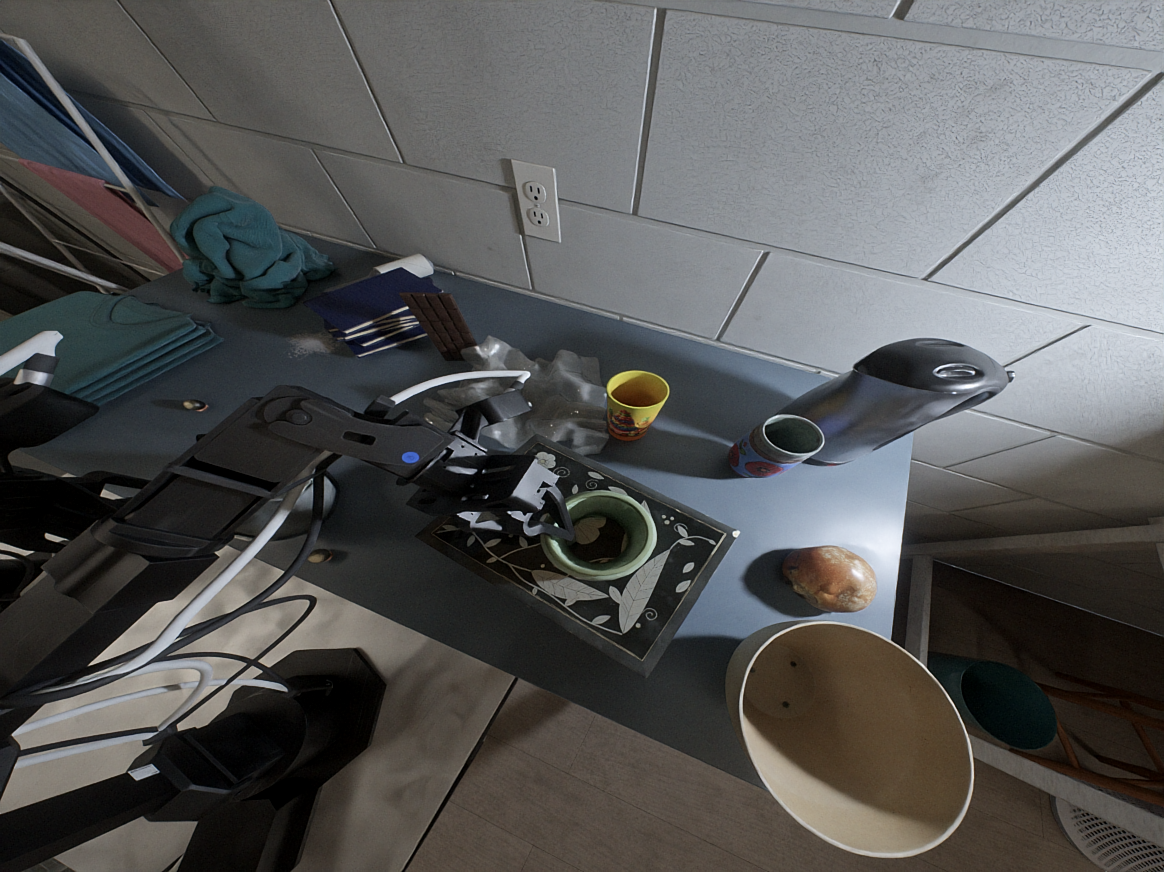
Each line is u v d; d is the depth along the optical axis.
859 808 0.261
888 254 0.413
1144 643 1.106
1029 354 0.462
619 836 0.826
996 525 0.872
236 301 0.653
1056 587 1.074
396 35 0.389
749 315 0.562
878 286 0.450
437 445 0.201
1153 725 0.735
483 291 0.703
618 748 0.911
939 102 0.296
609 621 0.310
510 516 0.222
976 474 0.721
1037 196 0.325
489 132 0.448
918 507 0.929
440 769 0.437
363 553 0.418
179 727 0.448
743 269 0.494
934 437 0.666
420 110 0.454
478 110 0.429
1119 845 0.779
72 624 0.147
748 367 0.619
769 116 0.341
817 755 0.309
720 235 0.465
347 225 0.713
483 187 0.524
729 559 0.434
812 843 0.834
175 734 0.338
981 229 0.364
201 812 0.303
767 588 0.418
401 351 0.602
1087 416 0.512
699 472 0.499
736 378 0.604
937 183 0.342
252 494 0.171
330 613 0.525
